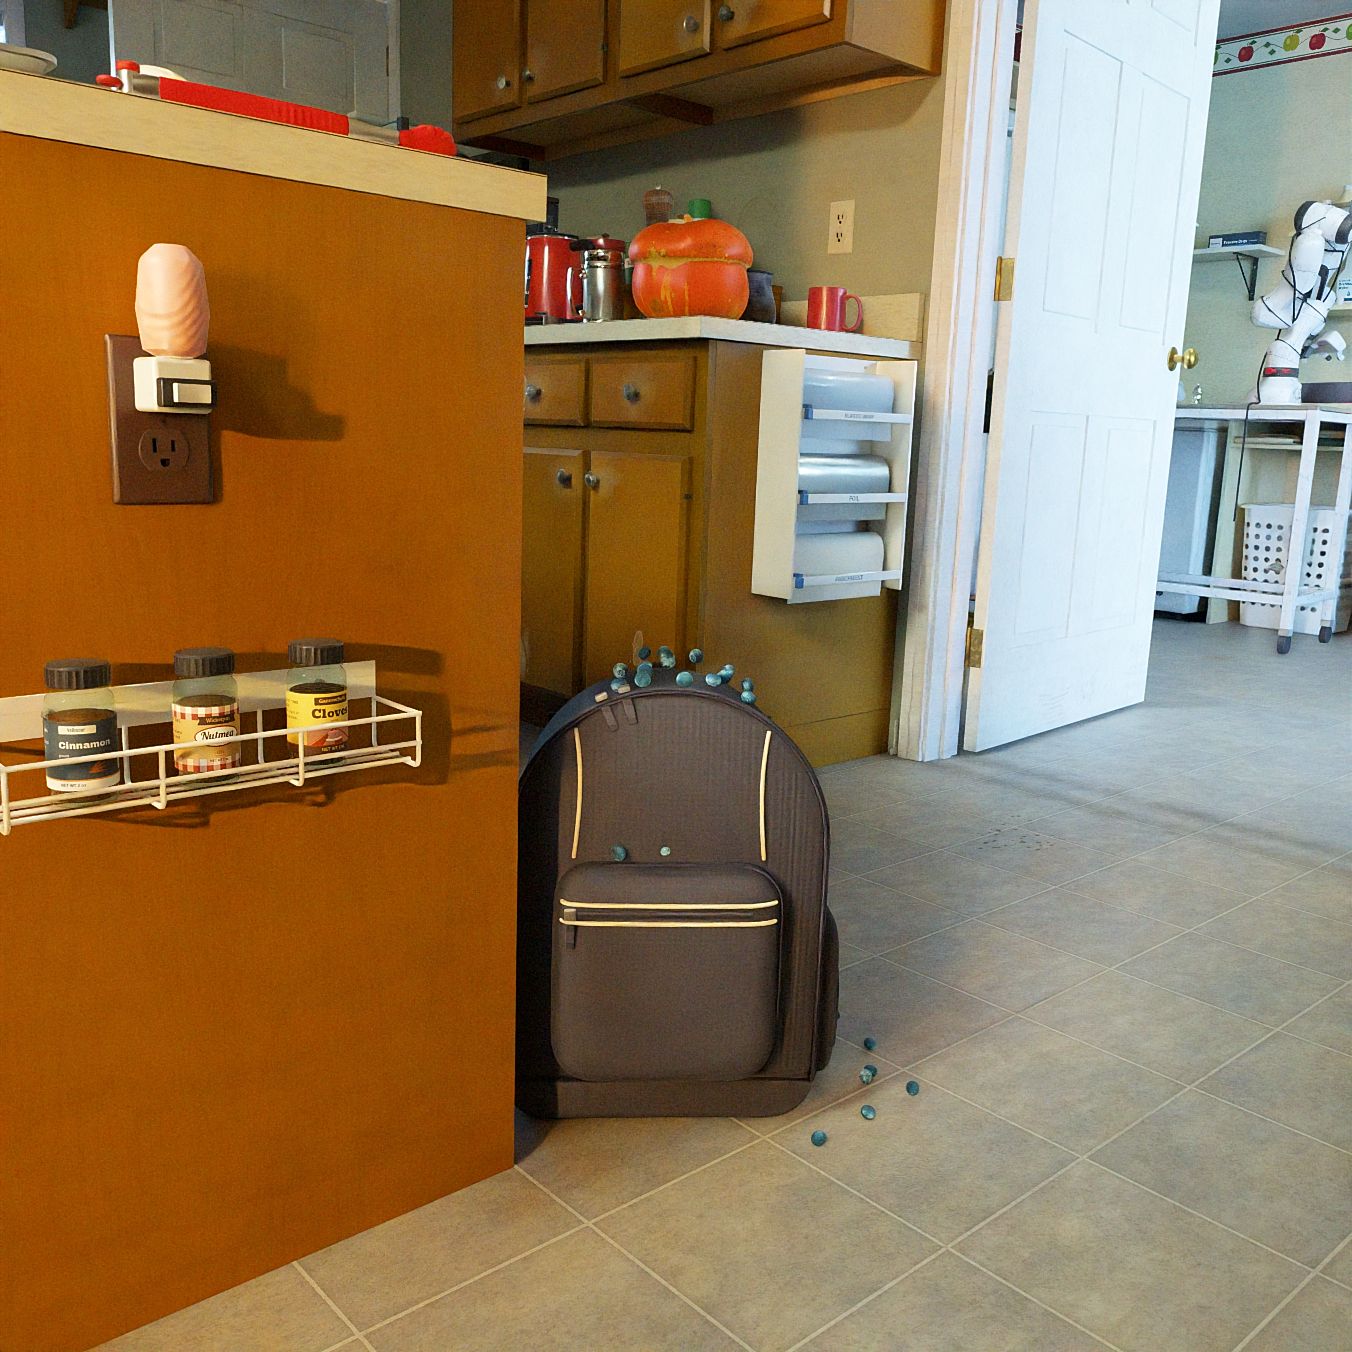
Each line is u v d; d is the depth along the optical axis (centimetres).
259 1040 102.3
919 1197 120.5
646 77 284.3
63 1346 95.6
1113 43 284.1
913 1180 123.2
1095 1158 128.2
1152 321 321.6
